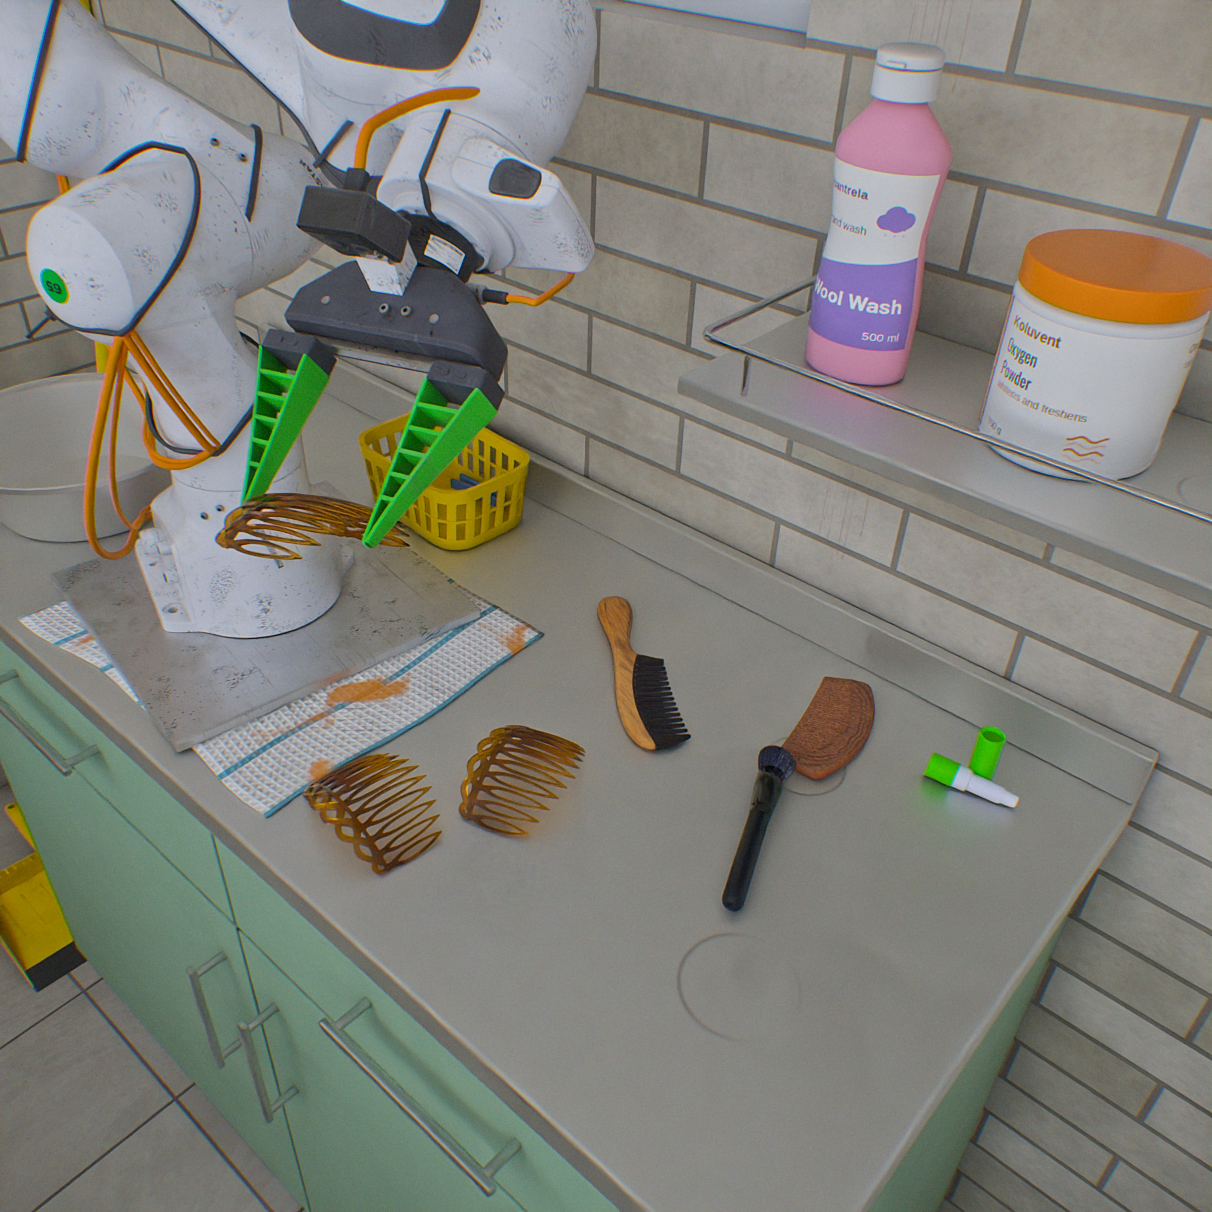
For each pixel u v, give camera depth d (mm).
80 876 1379
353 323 635
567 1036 696
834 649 1002
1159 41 647
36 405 1206
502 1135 778
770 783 843
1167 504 573
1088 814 858
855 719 924
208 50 1266
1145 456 648
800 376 691
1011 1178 1188
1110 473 645
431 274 628
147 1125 1518
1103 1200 1108
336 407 1362
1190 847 866
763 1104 664
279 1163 1329
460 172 623
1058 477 655
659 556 1105
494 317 1138
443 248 639
